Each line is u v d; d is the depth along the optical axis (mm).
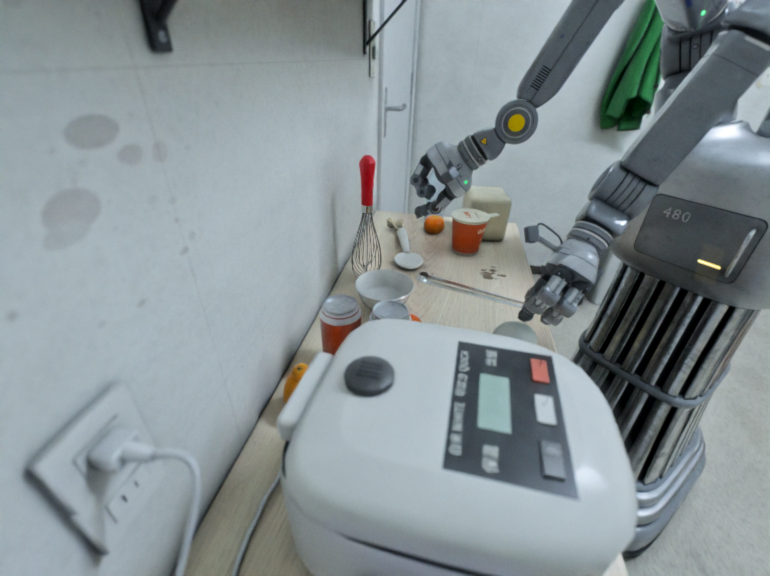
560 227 2219
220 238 399
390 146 1445
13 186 203
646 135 509
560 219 2194
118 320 282
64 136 227
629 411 956
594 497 261
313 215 676
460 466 275
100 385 273
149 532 343
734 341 805
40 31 207
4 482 216
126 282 285
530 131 616
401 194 1983
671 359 879
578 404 327
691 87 468
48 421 238
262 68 443
